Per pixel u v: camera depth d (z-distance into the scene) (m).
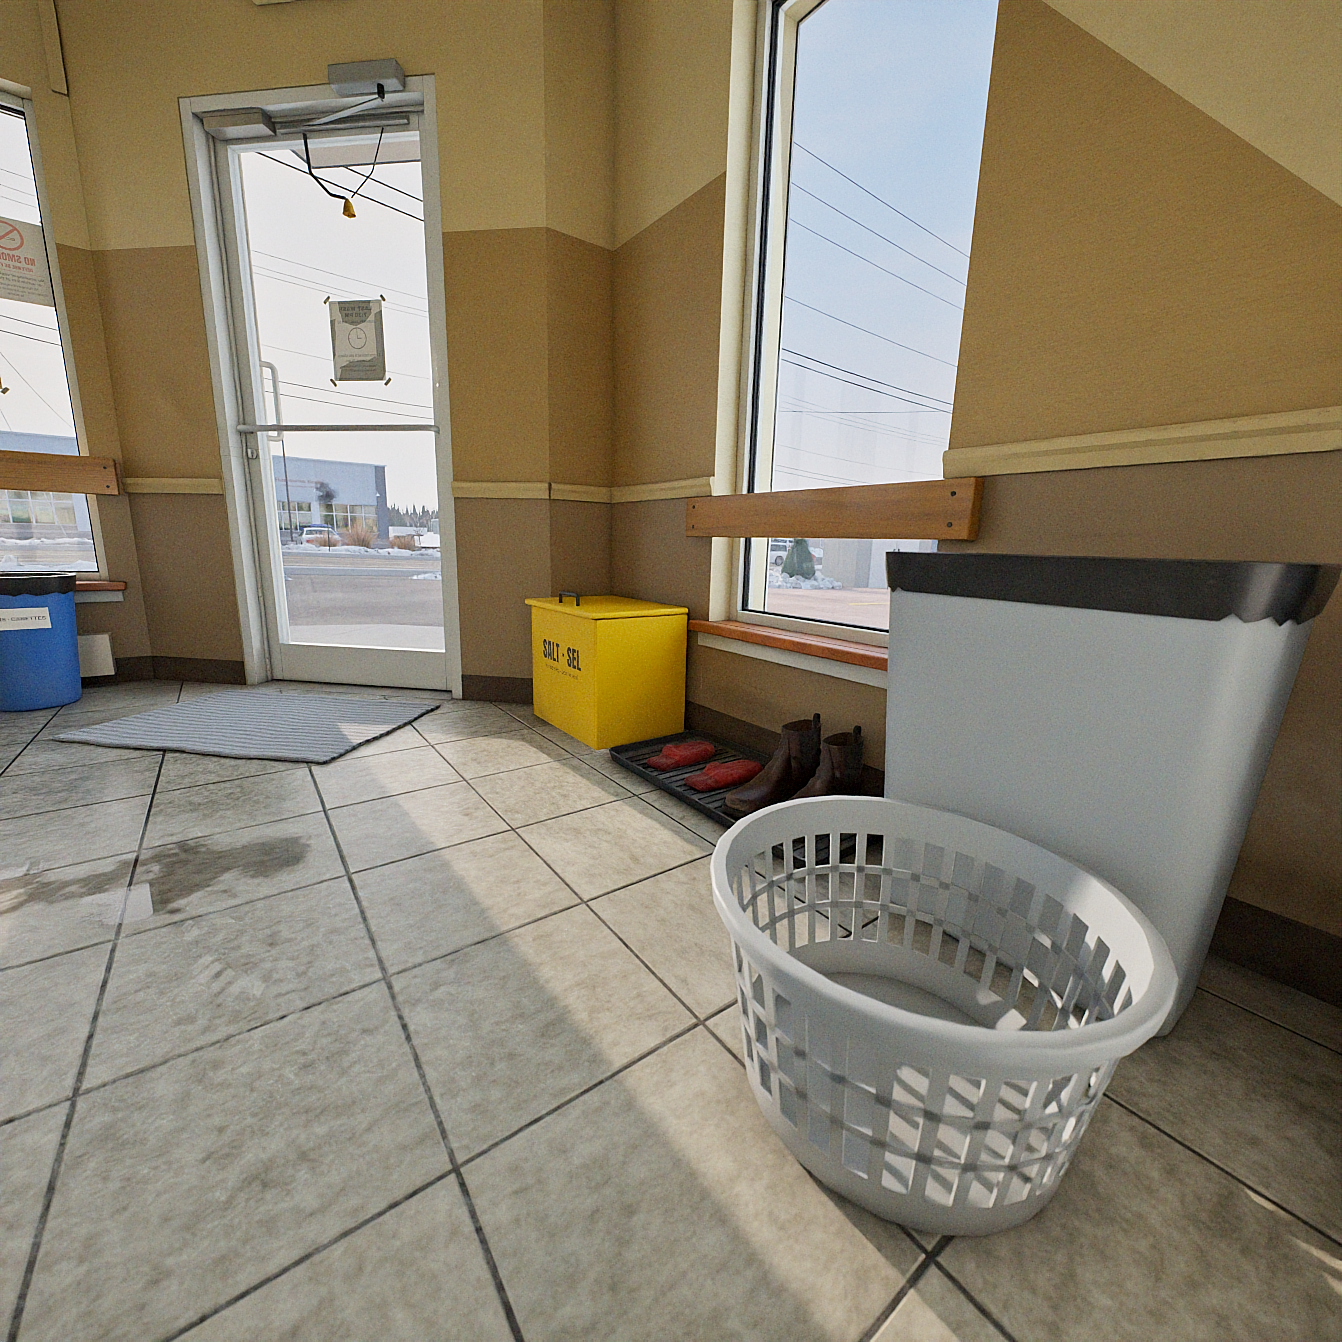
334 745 1.761
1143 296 0.940
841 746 1.312
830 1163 0.567
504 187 1.943
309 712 2.081
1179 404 0.917
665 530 2.012
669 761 1.634
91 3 2.027
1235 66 0.834
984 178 1.109
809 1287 0.507
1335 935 0.838
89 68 2.070
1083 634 0.751
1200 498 0.908
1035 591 0.784
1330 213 0.778
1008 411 1.114
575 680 1.853
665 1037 0.759
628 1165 0.602
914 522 1.242
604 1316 0.484
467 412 2.102
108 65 2.059
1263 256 0.830
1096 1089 0.510
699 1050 0.741
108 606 2.392
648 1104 0.668
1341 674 0.810
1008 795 0.857
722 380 1.742
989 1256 0.532
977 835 0.810
